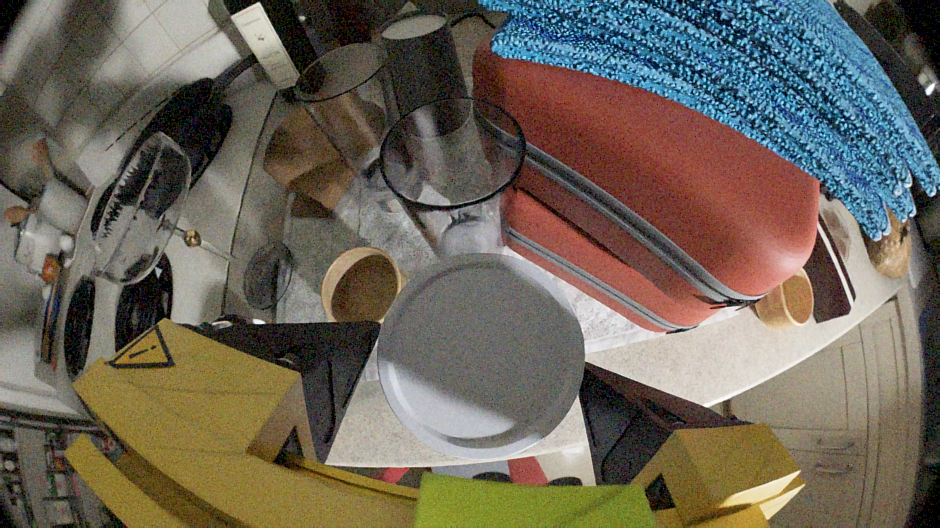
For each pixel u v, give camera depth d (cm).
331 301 21.5
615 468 7.1
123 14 17.1
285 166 28.4
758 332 20.7
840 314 15.8
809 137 5.5
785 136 6.2
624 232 12.6
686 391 20.2
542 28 9.6
